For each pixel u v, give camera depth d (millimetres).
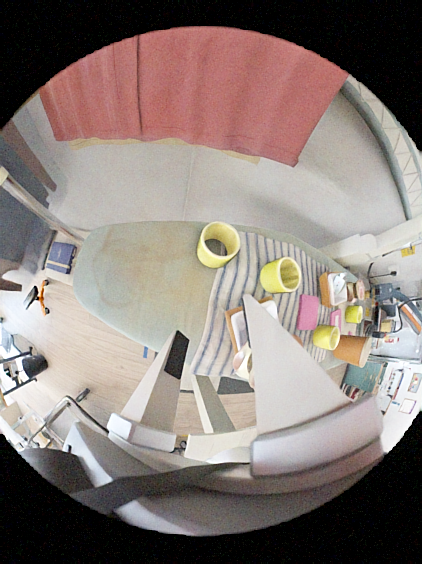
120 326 225
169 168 363
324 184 256
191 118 77
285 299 294
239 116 69
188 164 342
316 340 289
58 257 772
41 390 603
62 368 791
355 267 600
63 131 54
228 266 275
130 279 238
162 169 368
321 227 443
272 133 72
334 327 255
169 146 277
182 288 255
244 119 72
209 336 252
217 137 94
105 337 966
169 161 333
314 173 241
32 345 703
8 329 560
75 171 312
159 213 648
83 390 782
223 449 247
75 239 298
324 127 103
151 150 289
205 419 458
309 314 296
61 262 776
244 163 303
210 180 398
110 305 225
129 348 999
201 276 264
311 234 517
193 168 356
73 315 918
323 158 182
